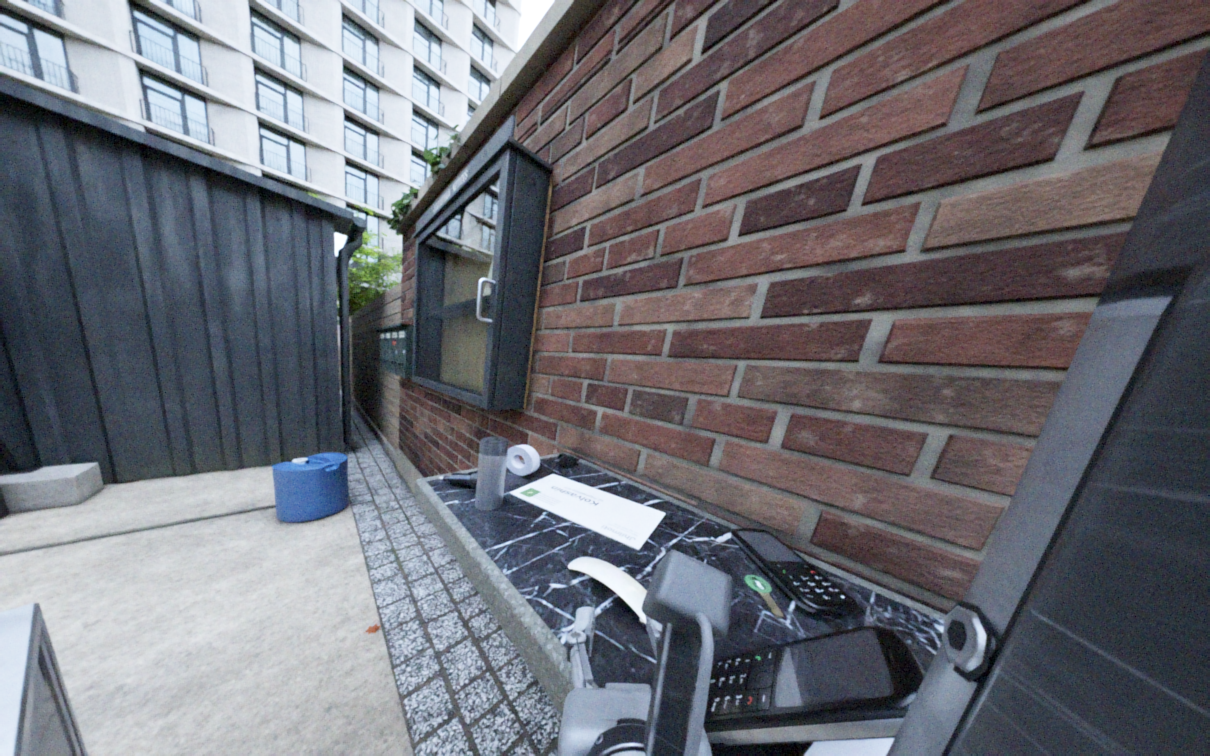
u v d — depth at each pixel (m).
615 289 0.567
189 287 1.575
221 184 1.558
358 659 0.808
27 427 1.370
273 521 1.385
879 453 0.310
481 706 0.724
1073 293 0.228
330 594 1.010
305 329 1.918
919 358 0.287
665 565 0.102
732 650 0.219
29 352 1.321
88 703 0.661
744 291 0.400
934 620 0.269
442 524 0.370
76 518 1.274
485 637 0.906
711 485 0.444
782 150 0.362
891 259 0.301
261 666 0.768
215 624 0.868
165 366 1.582
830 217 0.335
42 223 1.273
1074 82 0.227
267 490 1.662
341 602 0.983
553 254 0.706
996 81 0.250
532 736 0.675
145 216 1.425
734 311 0.410
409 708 0.706
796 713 0.133
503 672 0.807
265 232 1.702
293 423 2.013
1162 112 0.202
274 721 0.660
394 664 0.802
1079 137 0.226
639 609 0.234
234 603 0.941
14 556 1.043
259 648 0.812
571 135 0.643
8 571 0.980
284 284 1.810
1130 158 0.212
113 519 1.291
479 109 0.885
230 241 1.627
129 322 1.481
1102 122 0.218
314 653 0.813
